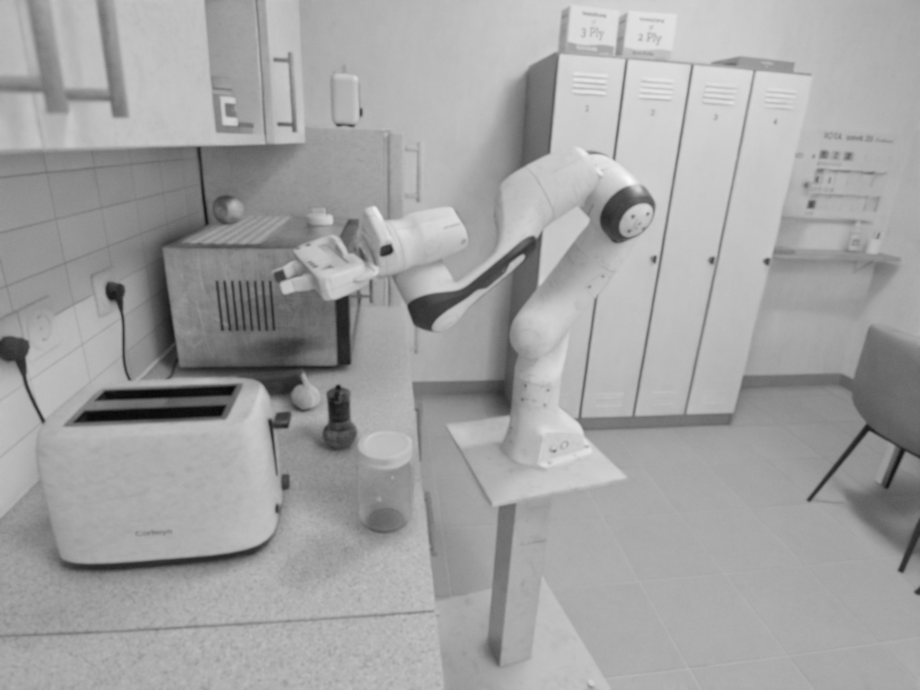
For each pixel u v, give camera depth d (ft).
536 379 3.870
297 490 2.634
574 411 8.873
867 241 10.125
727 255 8.255
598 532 6.693
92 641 1.782
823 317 10.801
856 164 9.635
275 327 3.835
